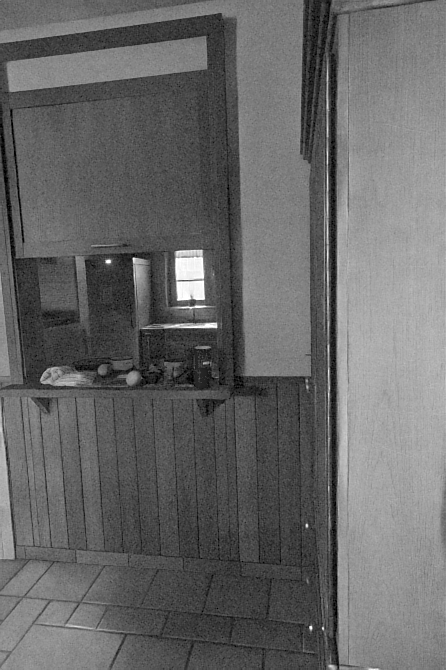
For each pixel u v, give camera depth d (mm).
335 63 796
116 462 2126
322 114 839
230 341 1907
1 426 2196
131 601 1952
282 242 1865
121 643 1729
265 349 1936
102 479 2150
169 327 5123
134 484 2124
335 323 852
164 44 1843
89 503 2180
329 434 875
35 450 2193
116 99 1882
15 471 2228
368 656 891
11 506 2258
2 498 2250
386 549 857
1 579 2136
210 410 2010
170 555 2140
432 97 743
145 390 1898
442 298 780
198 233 1888
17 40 1946
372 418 828
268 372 1947
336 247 811
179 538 2122
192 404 2023
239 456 2015
